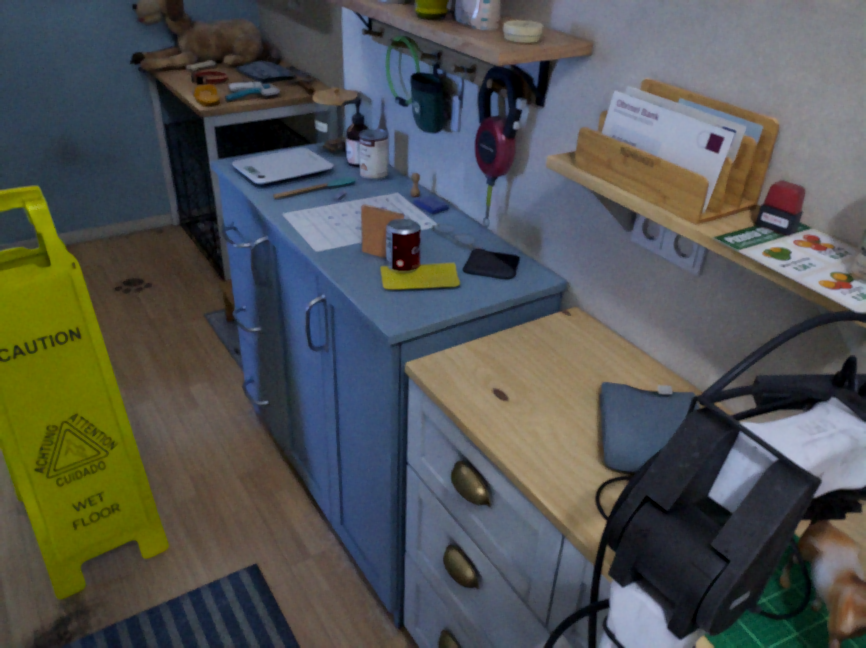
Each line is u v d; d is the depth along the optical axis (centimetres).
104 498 179.1
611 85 124.2
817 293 85.9
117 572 188.3
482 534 122.0
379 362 137.8
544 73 136.7
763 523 46.8
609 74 124.0
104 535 181.8
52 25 294.9
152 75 320.1
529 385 124.5
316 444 189.4
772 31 97.8
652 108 105.9
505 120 146.1
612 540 53.1
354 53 199.0
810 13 92.9
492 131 146.3
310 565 192.1
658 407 115.2
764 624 86.5
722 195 99.4
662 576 50.0
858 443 57.0
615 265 135.0
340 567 191.9
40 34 294.1
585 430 115.2
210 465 221.7
